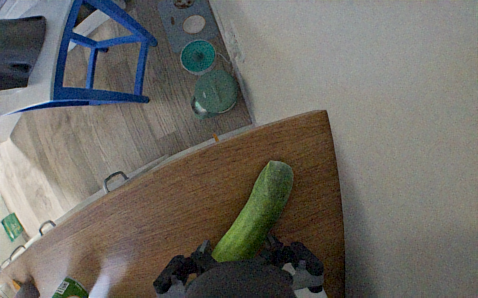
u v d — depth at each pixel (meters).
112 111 0.847
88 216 0.196
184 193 0.205
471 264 0.057
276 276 0.098
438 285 0.086
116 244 0.221
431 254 0.094
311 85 0.197
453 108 0.051
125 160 0.990
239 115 0.997
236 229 0.200
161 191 0.200
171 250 0.236
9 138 0.601
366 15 0.069
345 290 0.342
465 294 0.059
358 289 0.264
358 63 0.105
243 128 0.876
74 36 0.364
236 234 0.198
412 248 0.116
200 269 0.153
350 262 0.274
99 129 0.871
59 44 0.179
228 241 0.202
